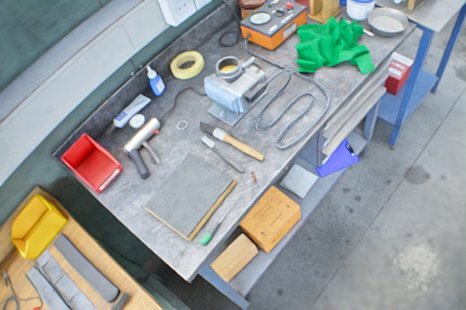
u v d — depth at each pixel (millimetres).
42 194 907
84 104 883
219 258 1506
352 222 1838
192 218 845
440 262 1754
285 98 1006
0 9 564
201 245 850
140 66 973
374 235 1811
